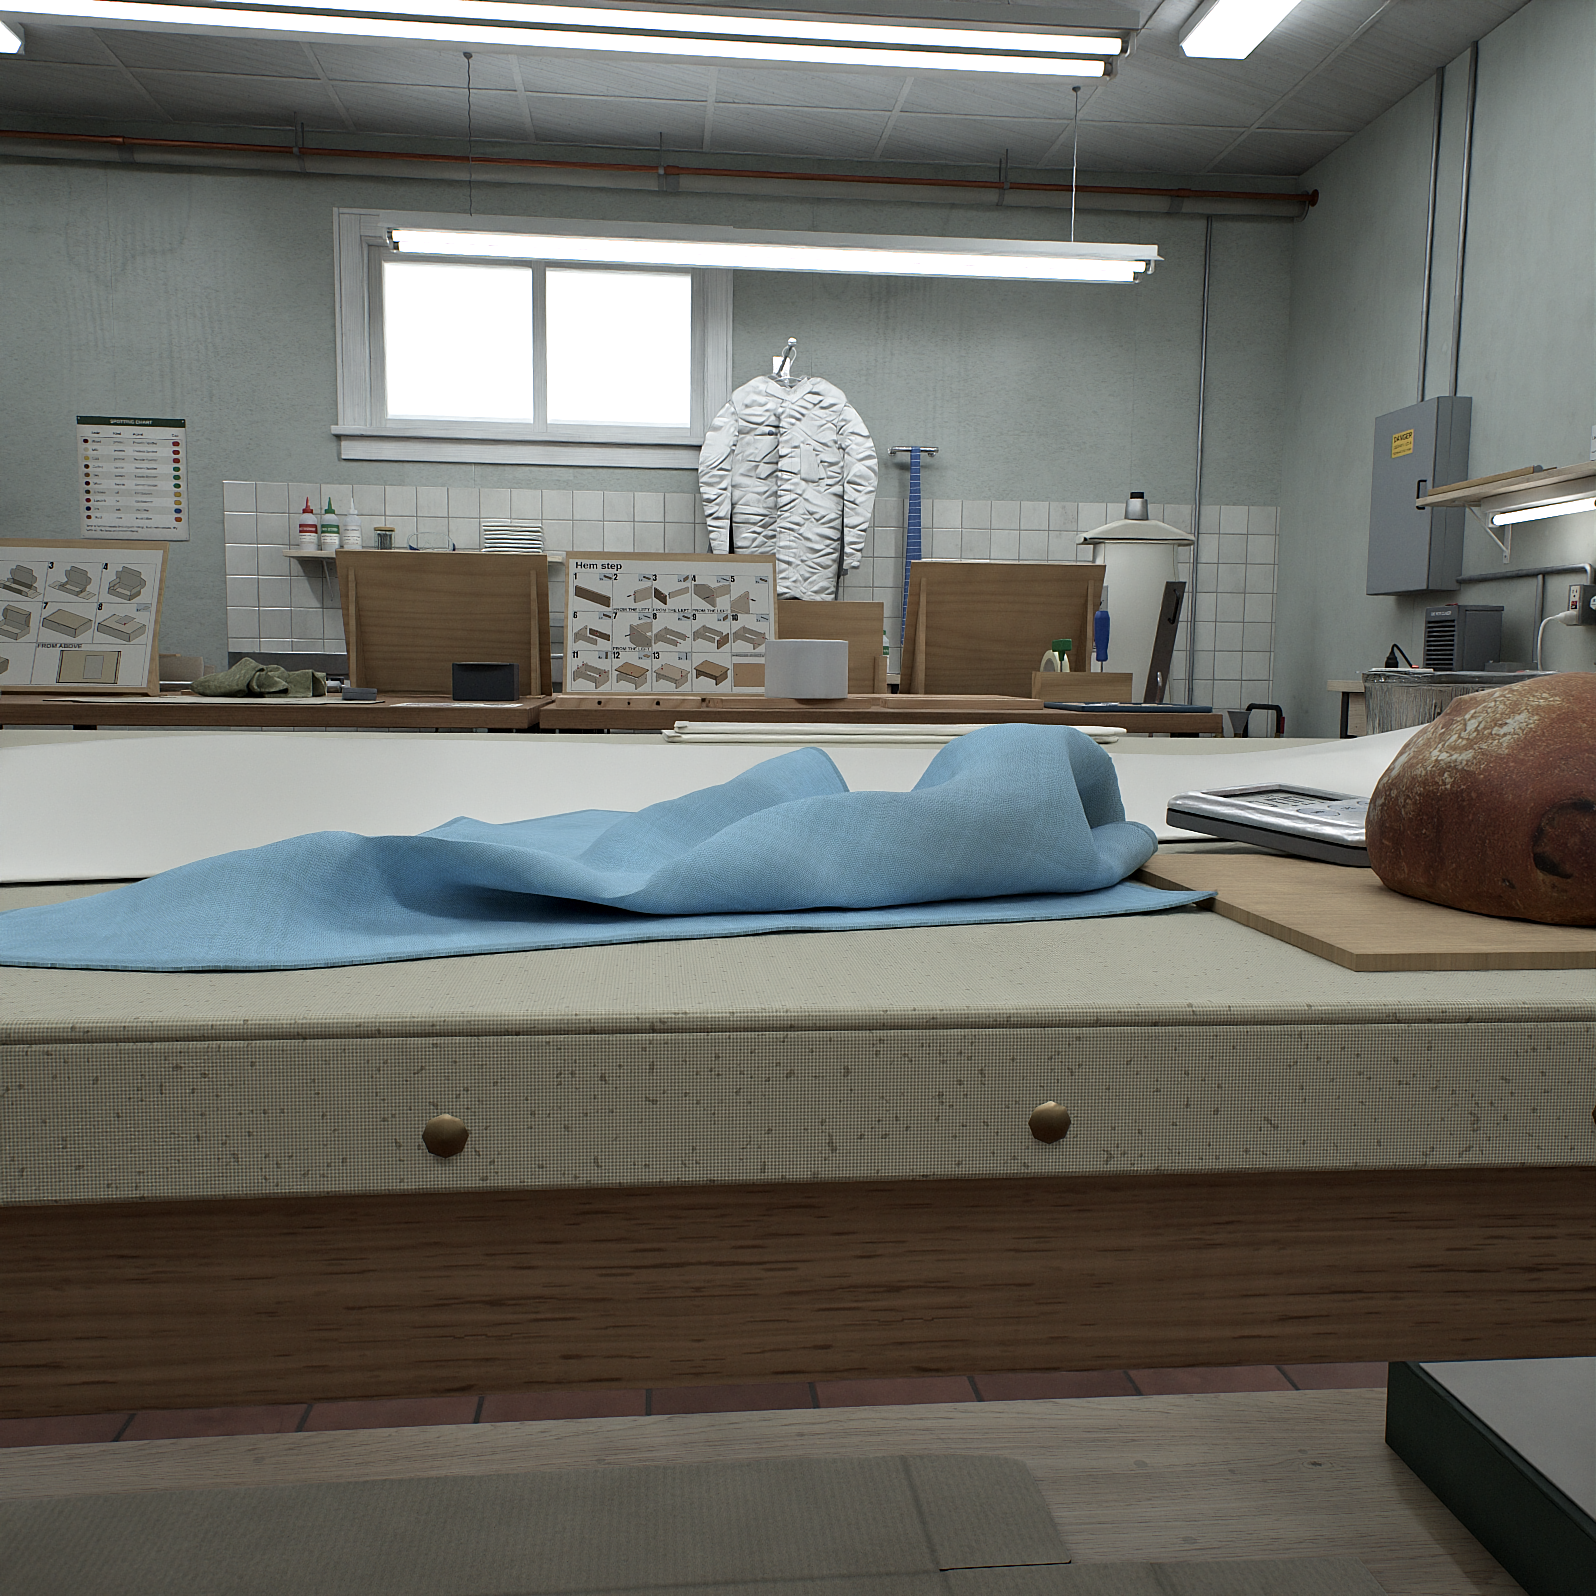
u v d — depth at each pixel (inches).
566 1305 12.92
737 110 186.80
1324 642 200.67
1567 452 148.23
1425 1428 50.79
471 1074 10.86
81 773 30.67
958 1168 11.32
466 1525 47.12
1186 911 15.76
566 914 14.80
